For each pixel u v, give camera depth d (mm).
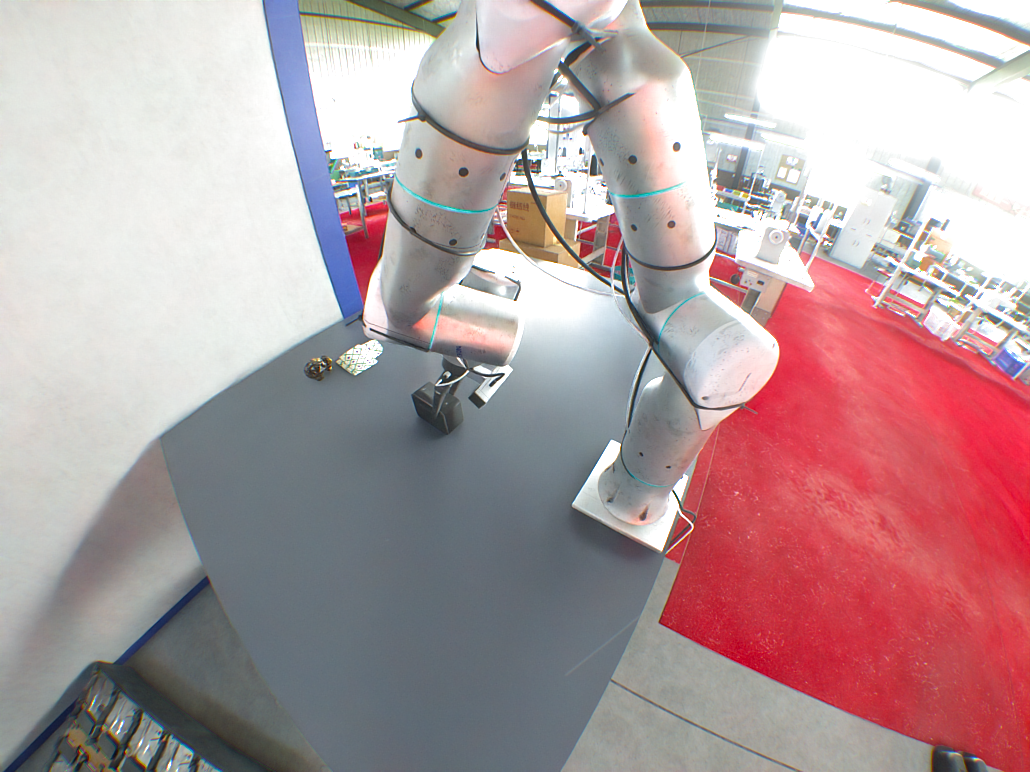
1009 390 2193
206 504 543
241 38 439
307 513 563
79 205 345
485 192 240
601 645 423
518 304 436
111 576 590
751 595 1019
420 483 637
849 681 712
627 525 565
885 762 478
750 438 1631
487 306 404
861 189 4546
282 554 494
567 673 393
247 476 609
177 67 372
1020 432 1616
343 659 383
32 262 300
